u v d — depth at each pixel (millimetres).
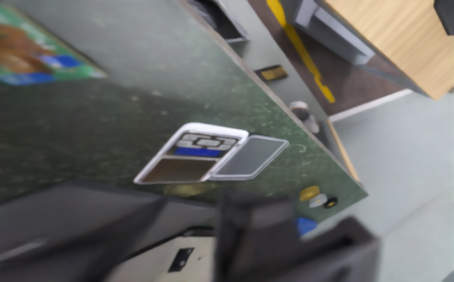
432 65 330
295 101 859
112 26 105
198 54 133
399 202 563
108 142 142
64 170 140
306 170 304
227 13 477
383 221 518
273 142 226
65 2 93
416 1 225
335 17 219
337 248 71
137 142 152
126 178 167
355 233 75
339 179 390
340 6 186
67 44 102
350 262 59
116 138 143
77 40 102
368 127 1001
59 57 98
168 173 170
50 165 134
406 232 481
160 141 160
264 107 188
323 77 964
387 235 482
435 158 705
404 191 595
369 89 1202
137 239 71
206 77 145
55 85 109
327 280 68
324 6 200
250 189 265
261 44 632
